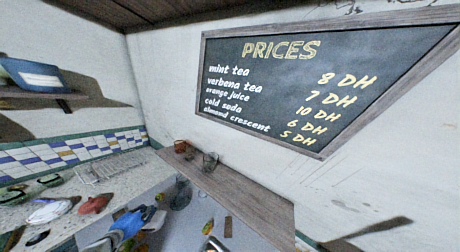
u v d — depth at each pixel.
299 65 0.234
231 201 0.348
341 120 0.230
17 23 0.374
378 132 0.216
